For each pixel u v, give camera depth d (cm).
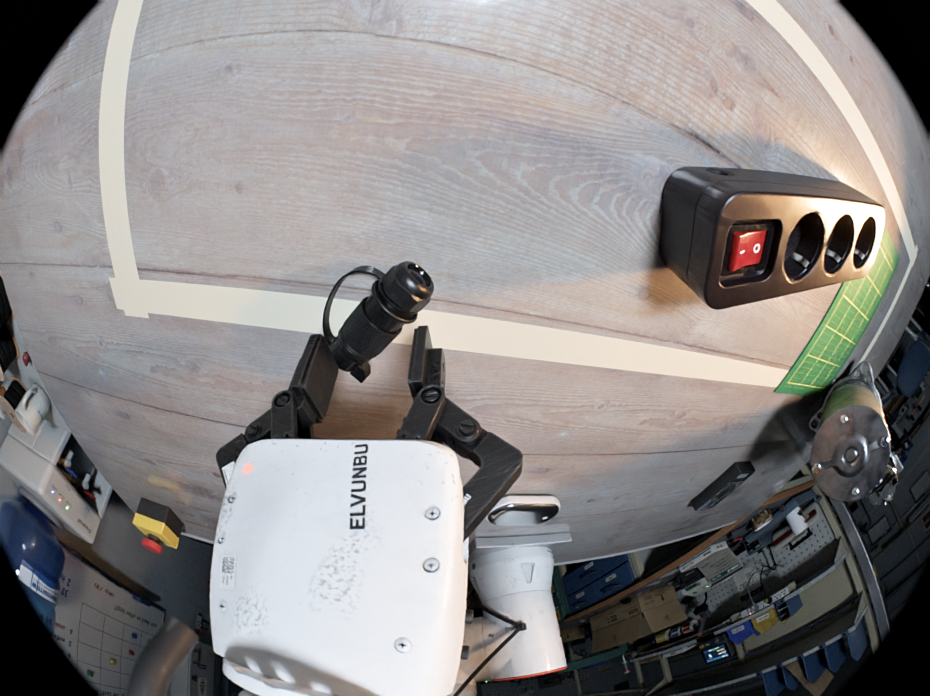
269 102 14.3
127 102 11.0
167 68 10.8
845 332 32.1
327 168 17.5
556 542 51.1
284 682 6.3
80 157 11.5
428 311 24.2
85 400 25.2
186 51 10.6
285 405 15.6
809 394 40.1
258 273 20.7
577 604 181.0
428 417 14.7
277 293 21.9
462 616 10.2
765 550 126.0
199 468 33.8
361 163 17.6
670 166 18.9
